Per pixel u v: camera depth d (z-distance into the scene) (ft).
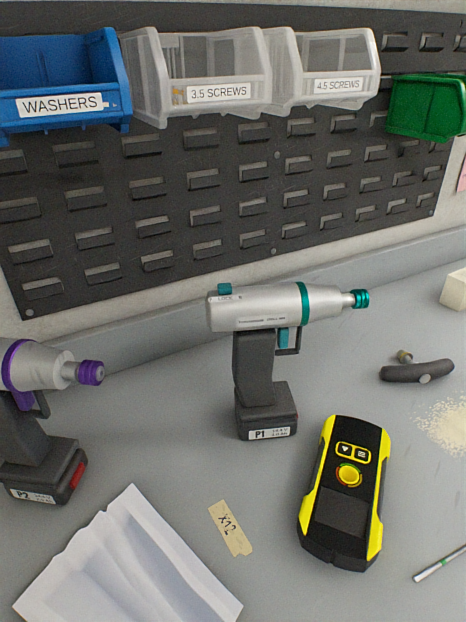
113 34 0.912
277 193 1.823
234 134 1.584
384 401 1.647
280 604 1.035
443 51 1.844
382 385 1.728
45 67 1.157
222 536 1.195
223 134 1.563
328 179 1.918
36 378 0.979
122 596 1.050
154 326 1.824
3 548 1.177
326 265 2.184
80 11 1.162
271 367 1.346
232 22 1.369
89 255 1.562
